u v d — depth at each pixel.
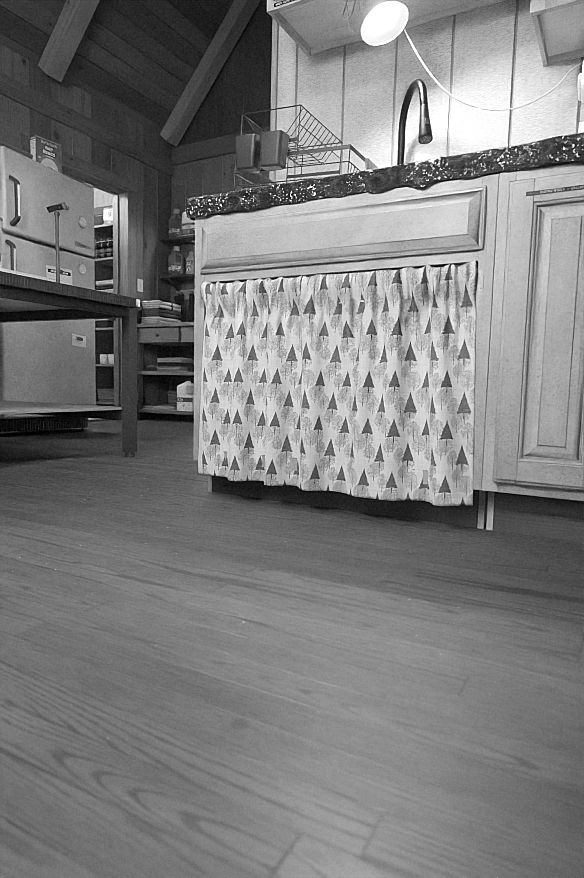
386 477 1.533
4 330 3.368
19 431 3.645
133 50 4.776
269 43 5.093
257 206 1.693
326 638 0.850
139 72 4.952
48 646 0.804
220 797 0.520
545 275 1.335
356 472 1.578
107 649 0.799
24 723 0.624
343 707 0.670
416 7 1.978
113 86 4.887
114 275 5.366
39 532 1.395
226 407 1.818
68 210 3.732
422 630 0.887
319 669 0.758
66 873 0.436
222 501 1.808
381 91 2.120
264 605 0.971
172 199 5.728
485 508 1.540
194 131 5.543
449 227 1.428
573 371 1.322
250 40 5.181
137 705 0.664
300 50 2.262
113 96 4.952
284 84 2.306
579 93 1.775
